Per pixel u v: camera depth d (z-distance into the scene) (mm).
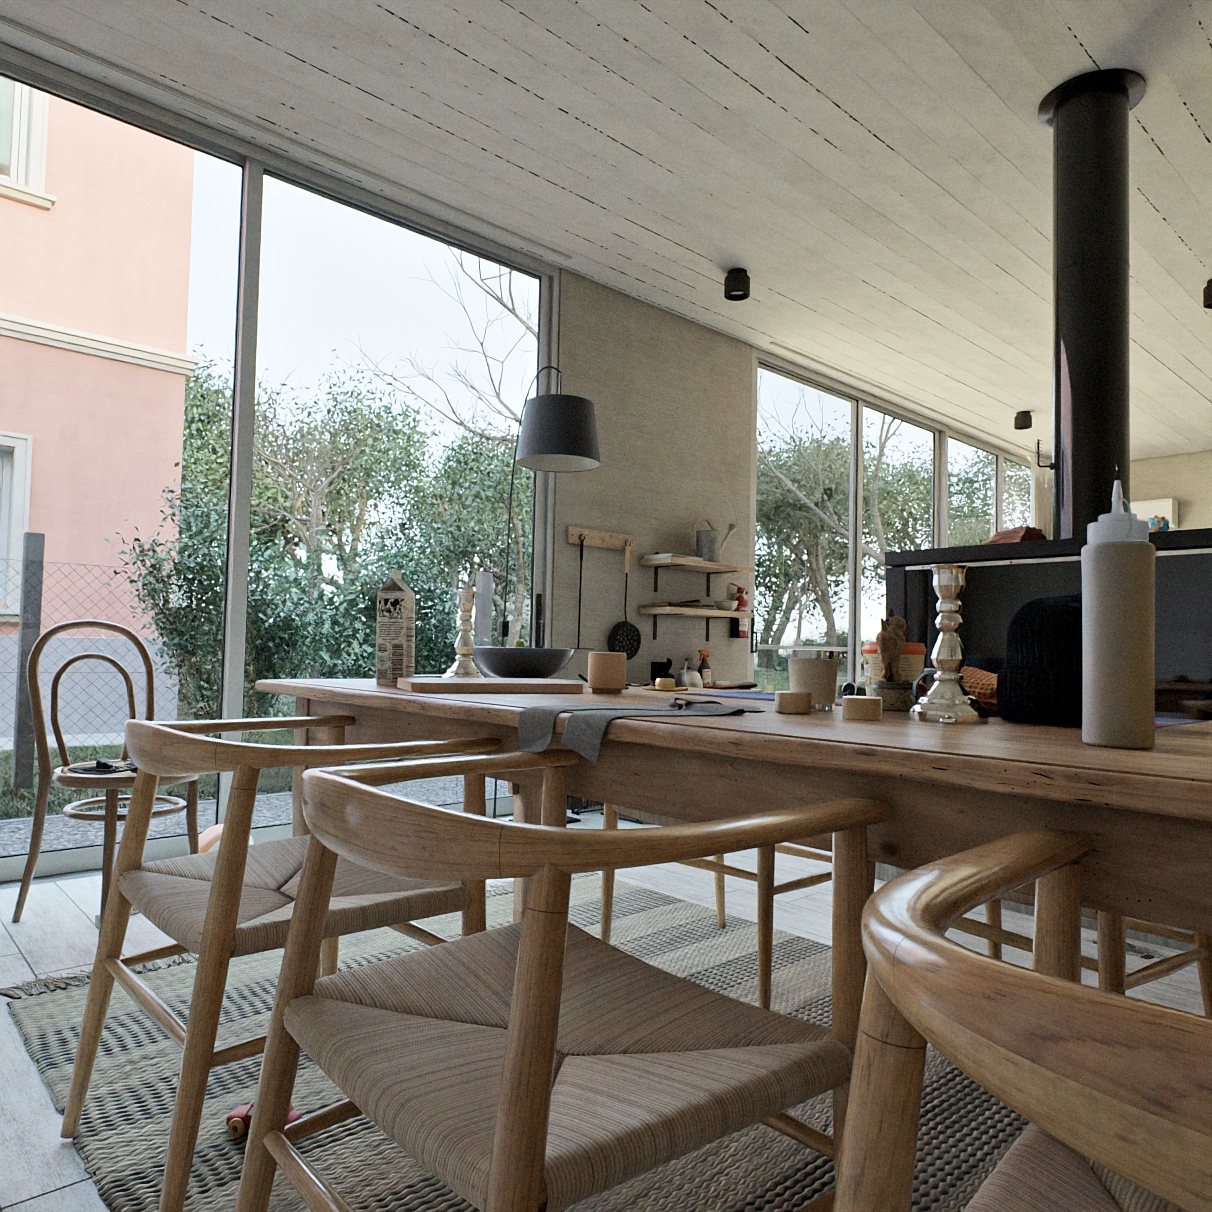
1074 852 729
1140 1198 660
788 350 5767
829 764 916
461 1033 942
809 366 6119
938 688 1249
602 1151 695
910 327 5356
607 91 3150
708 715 1233
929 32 2817
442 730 1608
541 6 2739
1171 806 684
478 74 3072
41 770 2583
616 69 3028
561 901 684
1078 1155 705
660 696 1732
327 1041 900
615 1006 1016
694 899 2973
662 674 4923
